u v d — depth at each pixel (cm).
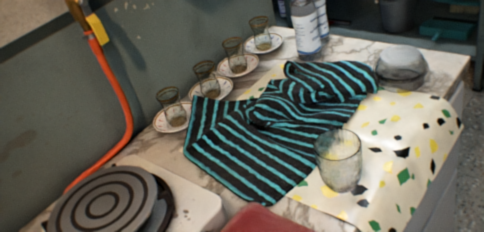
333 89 97.5
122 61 99.8
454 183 122.3
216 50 122.3
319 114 94.6
